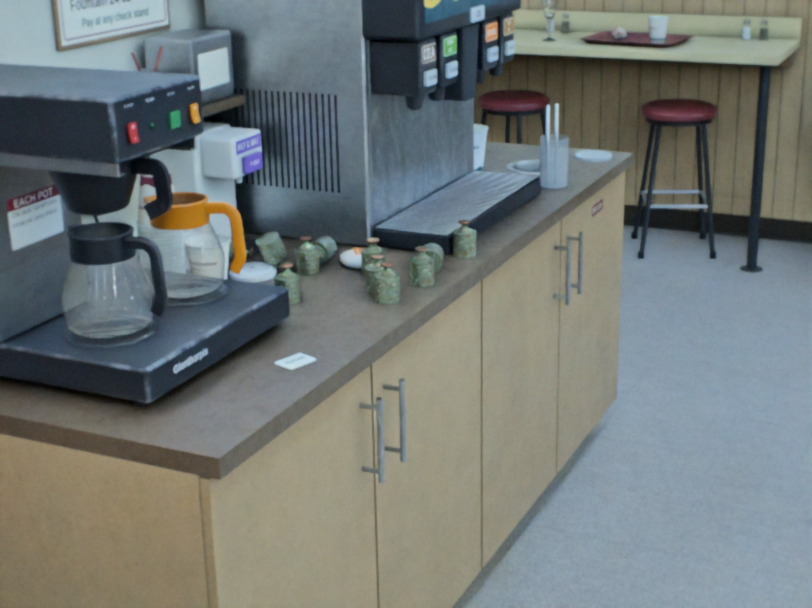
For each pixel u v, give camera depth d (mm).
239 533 2031
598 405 3852
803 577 3220
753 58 5253
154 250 2108
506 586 3210
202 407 2086
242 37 2892
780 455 3870
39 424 2045
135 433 1996
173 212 2295
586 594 3168
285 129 2916
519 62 6270
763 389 4345
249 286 2428
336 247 2830
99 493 2034
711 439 3986
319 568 2301
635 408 4219
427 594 2788
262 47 2878
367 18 2747
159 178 2061
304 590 2258
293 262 2824
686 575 3241
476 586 3213
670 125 5598
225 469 1927
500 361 3027
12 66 2241
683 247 5918
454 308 2729
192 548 1984
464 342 2805
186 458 1934
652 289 5361
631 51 5458
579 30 6073
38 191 2201
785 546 3365
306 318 2479
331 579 2350
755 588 3177
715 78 5891
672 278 5493
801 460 3836
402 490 2596
